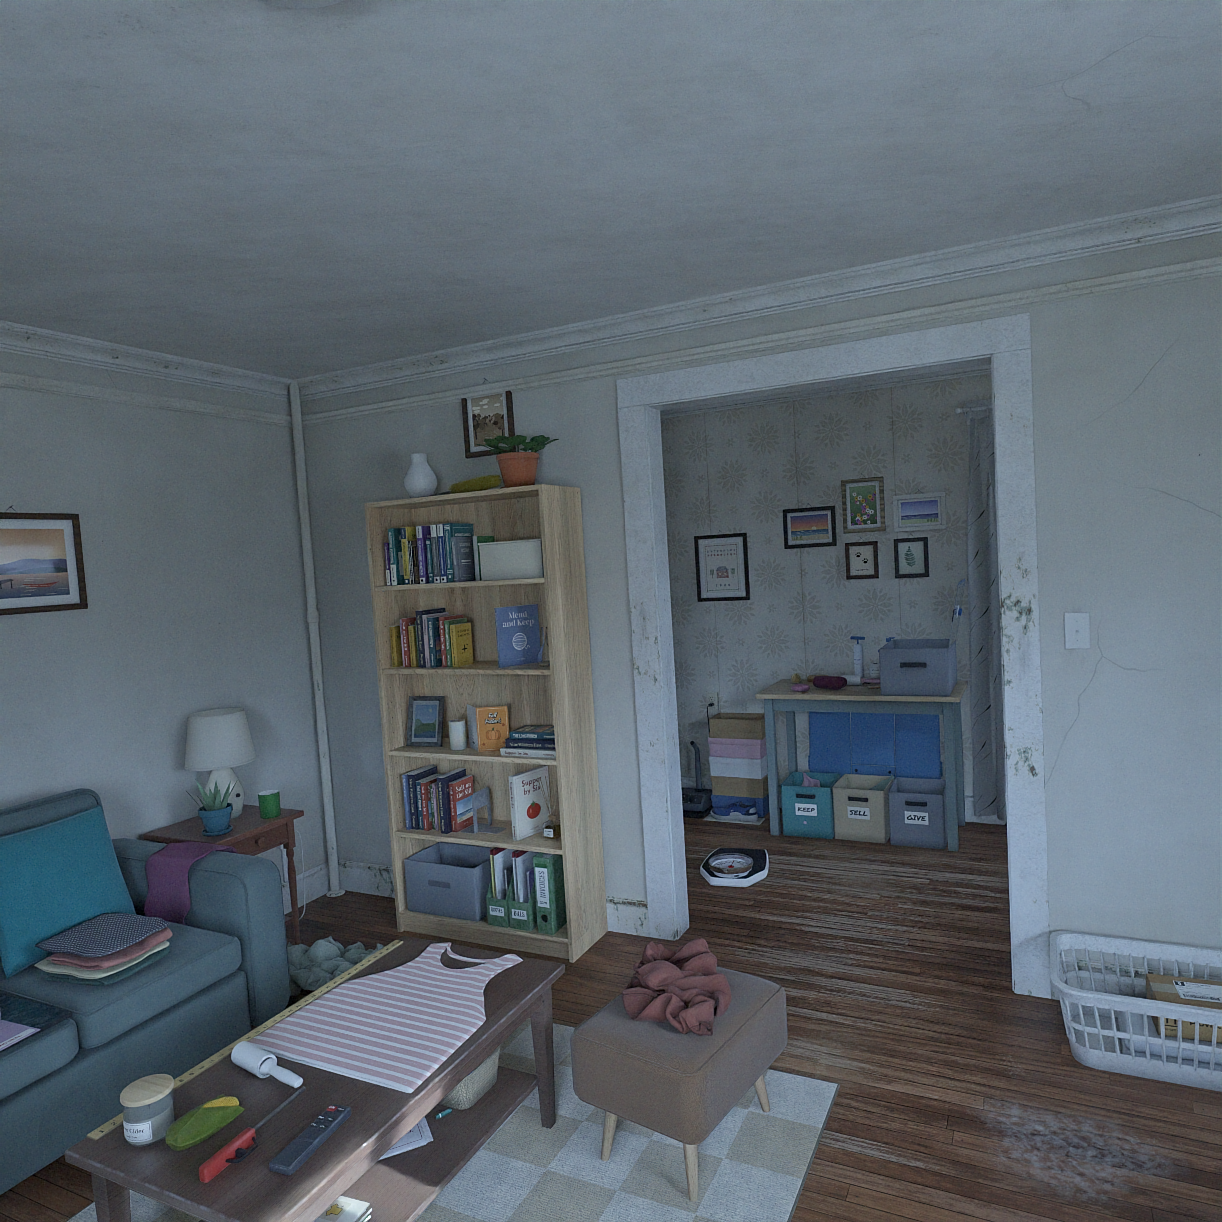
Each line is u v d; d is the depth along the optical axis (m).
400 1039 1.981
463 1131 2.100
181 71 1.529
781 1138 2.211
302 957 3.254
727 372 3.111
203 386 3.617
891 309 2.866
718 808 4.918
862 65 1.643
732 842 4.499
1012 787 2.804
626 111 1.760
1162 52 1.662
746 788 4.915
